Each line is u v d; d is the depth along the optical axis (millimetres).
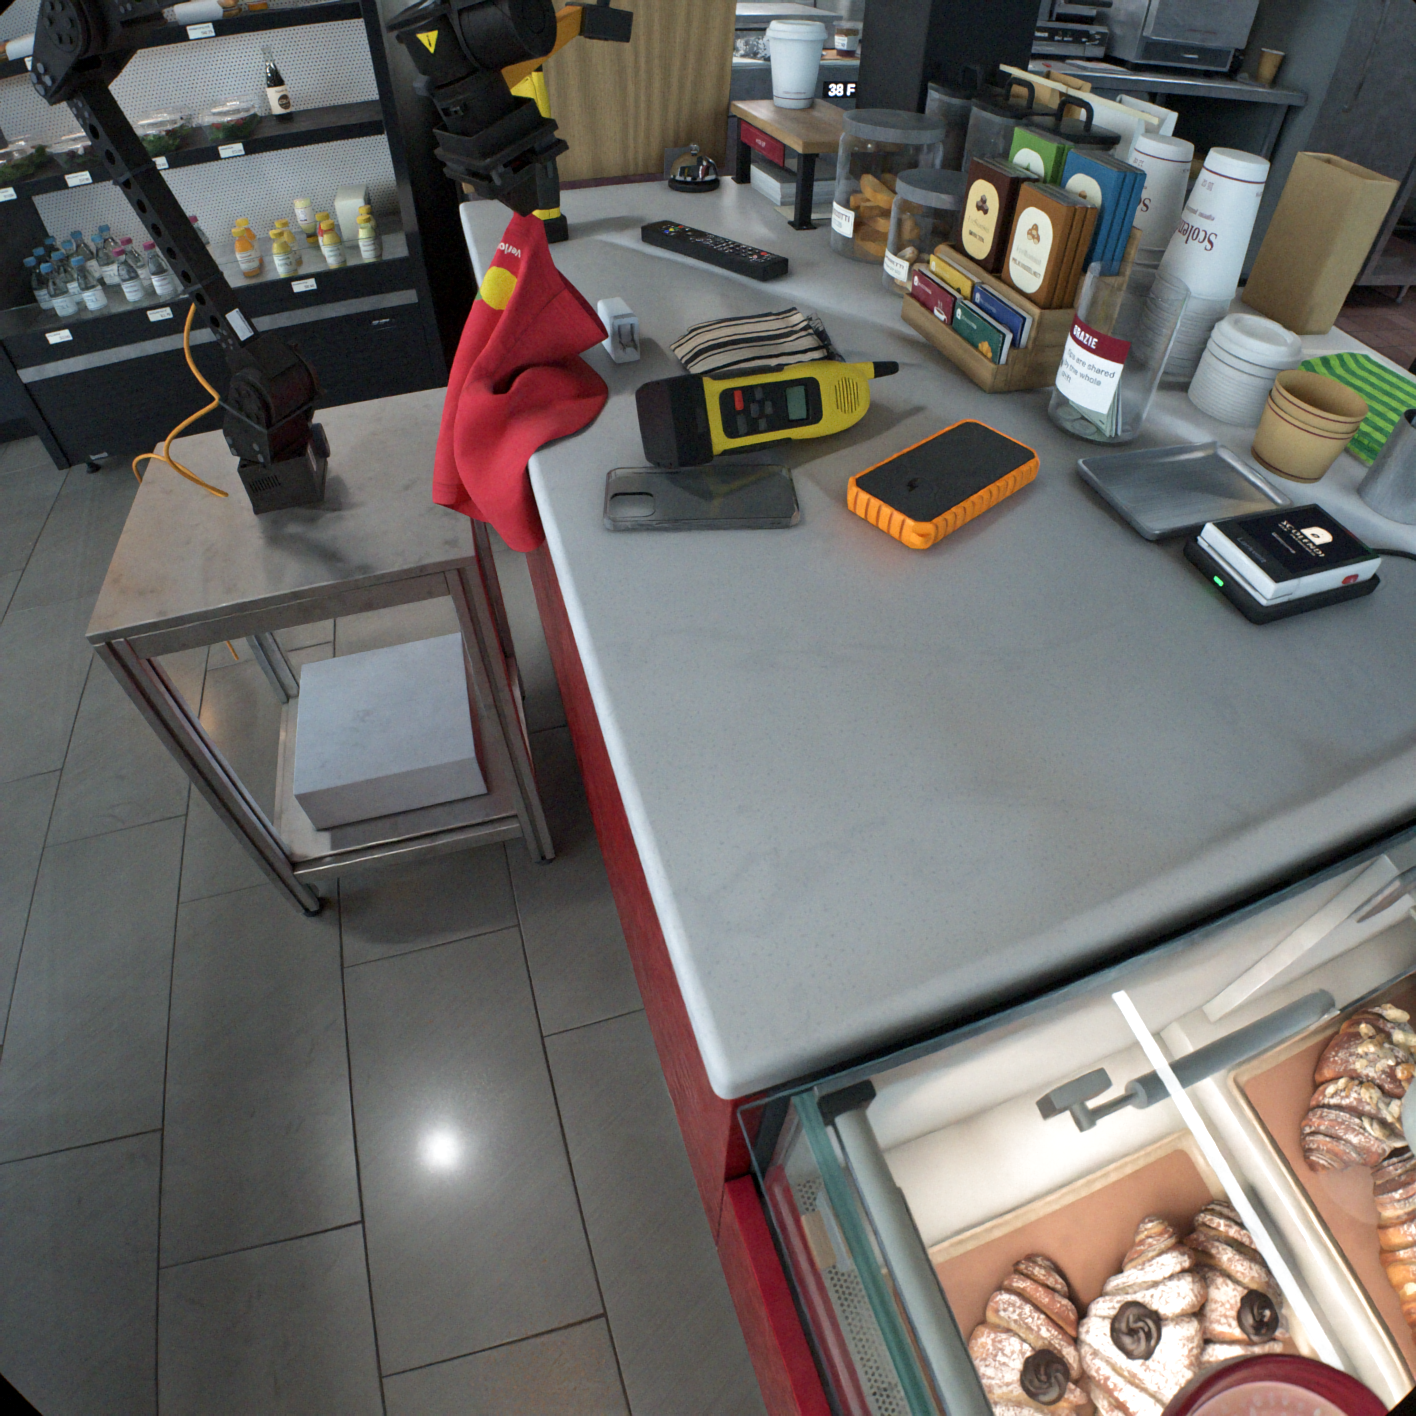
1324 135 2537
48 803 1458
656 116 1195
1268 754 481
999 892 419
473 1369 904
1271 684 522
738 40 2074
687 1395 894
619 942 1317
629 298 923
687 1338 938
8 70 1608
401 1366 901
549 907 1356
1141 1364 414
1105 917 408
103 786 1491
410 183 2081
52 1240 960
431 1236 1010
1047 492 667
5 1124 1058
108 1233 974
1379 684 524
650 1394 894
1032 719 499
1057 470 691
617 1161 1088
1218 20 2271
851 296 939
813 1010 377
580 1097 1148
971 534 624
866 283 970
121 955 1258
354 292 2139
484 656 1027
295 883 1243
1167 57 2363
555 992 1256
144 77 2006
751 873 426
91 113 664
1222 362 744
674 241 1017
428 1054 1181
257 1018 1203
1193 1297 433
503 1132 1110
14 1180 1006
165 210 736
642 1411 880
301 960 1273
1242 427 765
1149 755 480
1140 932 408
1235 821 448
